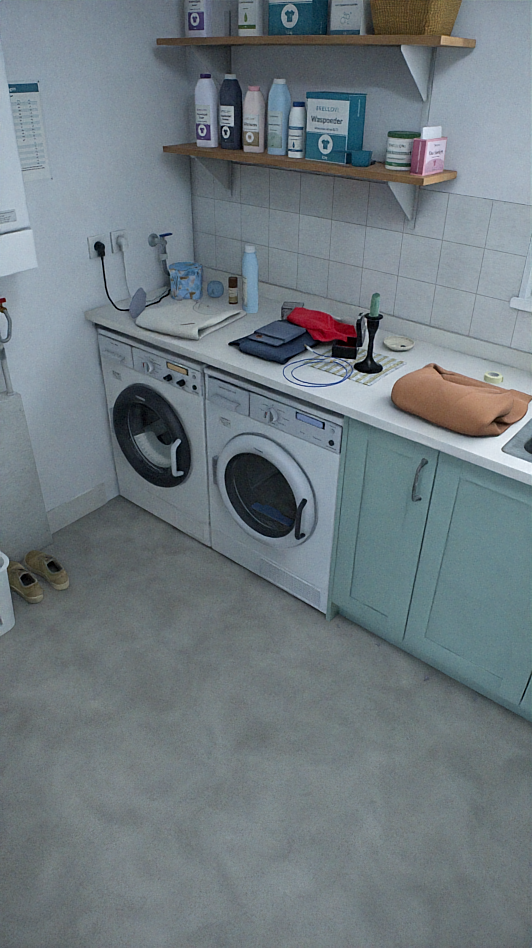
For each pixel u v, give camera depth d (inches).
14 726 79.31
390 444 73.78
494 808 71.13
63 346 99.71
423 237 84.95
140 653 89.59
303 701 83.25
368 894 63.50
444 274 85.29
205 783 73.53
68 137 87.33
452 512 72.29
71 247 94.29
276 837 68.37
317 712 81.86
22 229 76.32
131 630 93.14
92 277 99.14
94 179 92.97
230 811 70.76
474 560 73.36
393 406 74.38
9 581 98.77
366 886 64.16
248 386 85.25
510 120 72.23
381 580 84.65
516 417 71.40
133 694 83.79
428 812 70.79
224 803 71.53
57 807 70.69
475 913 61.92
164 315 94.41
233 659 88.95
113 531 112.27
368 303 94.87
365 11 72.40
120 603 97.68
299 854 66.86
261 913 61.94
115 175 95.45
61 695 83.40
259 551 99.38
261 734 79.08
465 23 70.70
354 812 70.79
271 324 89.62
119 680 85.63
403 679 86.34
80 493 113.82
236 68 92.30
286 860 66.32
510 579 71.20
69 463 109.34
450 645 81.50
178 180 105.01
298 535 86.42
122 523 114.20
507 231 77.60
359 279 94.10
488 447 66.92
